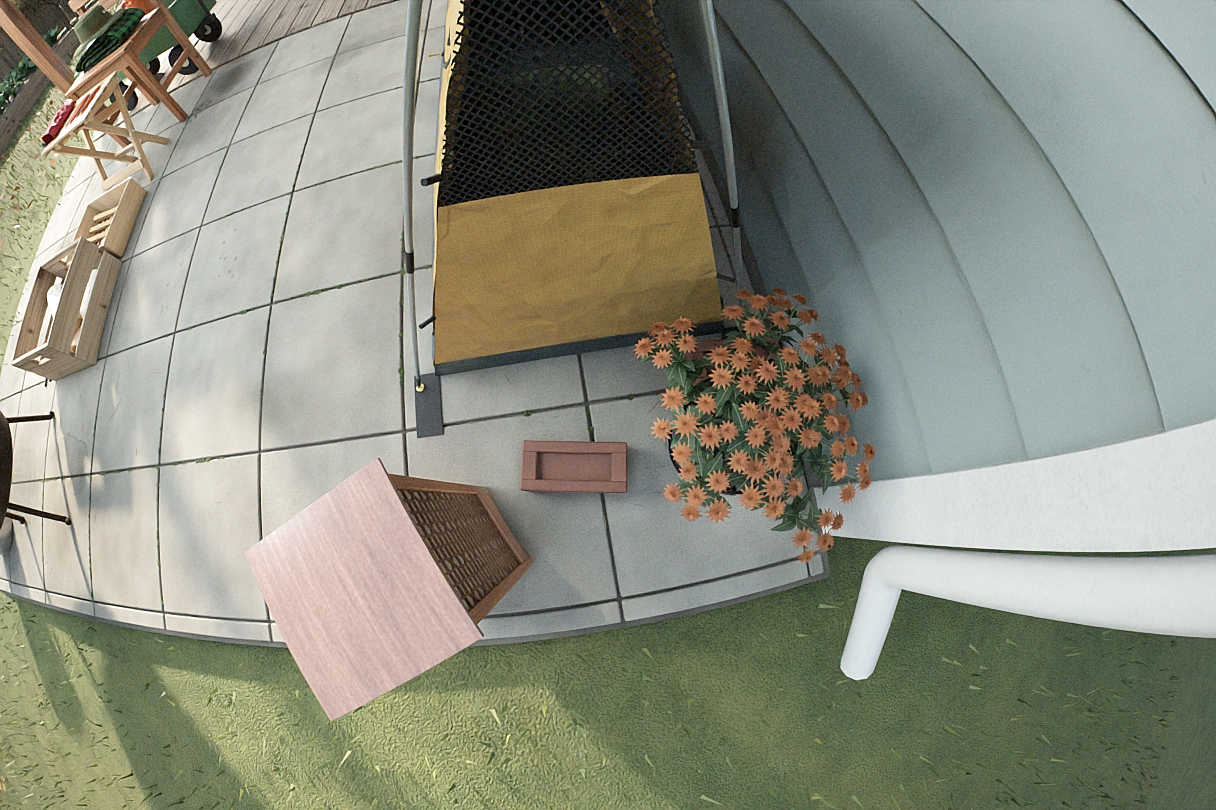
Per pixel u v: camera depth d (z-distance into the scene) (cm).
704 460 56.1
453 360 79.5
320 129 111.3
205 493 78.7
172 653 65.9
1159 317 15.4
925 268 42.4
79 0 60.9
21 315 97.0
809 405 48.1
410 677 31.8
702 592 74.2
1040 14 17.1
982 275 33.5
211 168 109.8
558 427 83.6
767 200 78.6
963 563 37.2
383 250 96.1
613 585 74.9
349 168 105.0
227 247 98.7
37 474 77.6
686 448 48.7
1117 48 12.0
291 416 84.3
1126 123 14.1
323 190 102.9
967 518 38.0
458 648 32.7
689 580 75.0
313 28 134.6
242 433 83.1
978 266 33.8
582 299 66.1
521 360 86.6
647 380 86.2
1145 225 15.2
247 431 83.2
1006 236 29.7
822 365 53.6
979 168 30.7
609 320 74.7
